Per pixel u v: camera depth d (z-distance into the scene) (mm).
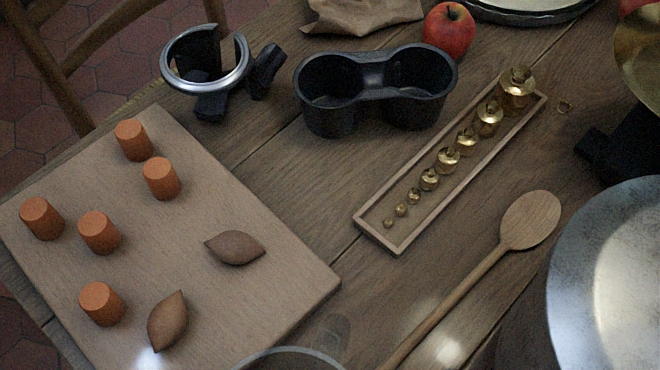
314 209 624
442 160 622
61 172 624
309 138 673
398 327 558
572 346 353
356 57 645
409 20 760
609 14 781
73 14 1856
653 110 501
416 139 672
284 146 667
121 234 586
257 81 675
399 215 610
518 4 777
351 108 624
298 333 555
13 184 1527
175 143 644
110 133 651
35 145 1591
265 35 757
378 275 585
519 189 638
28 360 1289
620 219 393
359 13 753
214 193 611
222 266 568
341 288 578
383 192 620
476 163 648
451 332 556
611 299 362
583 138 657
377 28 747
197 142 645
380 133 677
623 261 375
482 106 651
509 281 582
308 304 549
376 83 652
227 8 1869
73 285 558
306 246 580
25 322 1334
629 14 562
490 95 699
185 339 531
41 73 893
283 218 618
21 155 1574
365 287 579
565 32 766
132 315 543
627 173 602
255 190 636
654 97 543
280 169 651
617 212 397
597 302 361
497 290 578
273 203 628
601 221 395
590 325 355
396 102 639
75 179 619
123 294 553
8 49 1779
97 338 531
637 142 622
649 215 393
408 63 678
